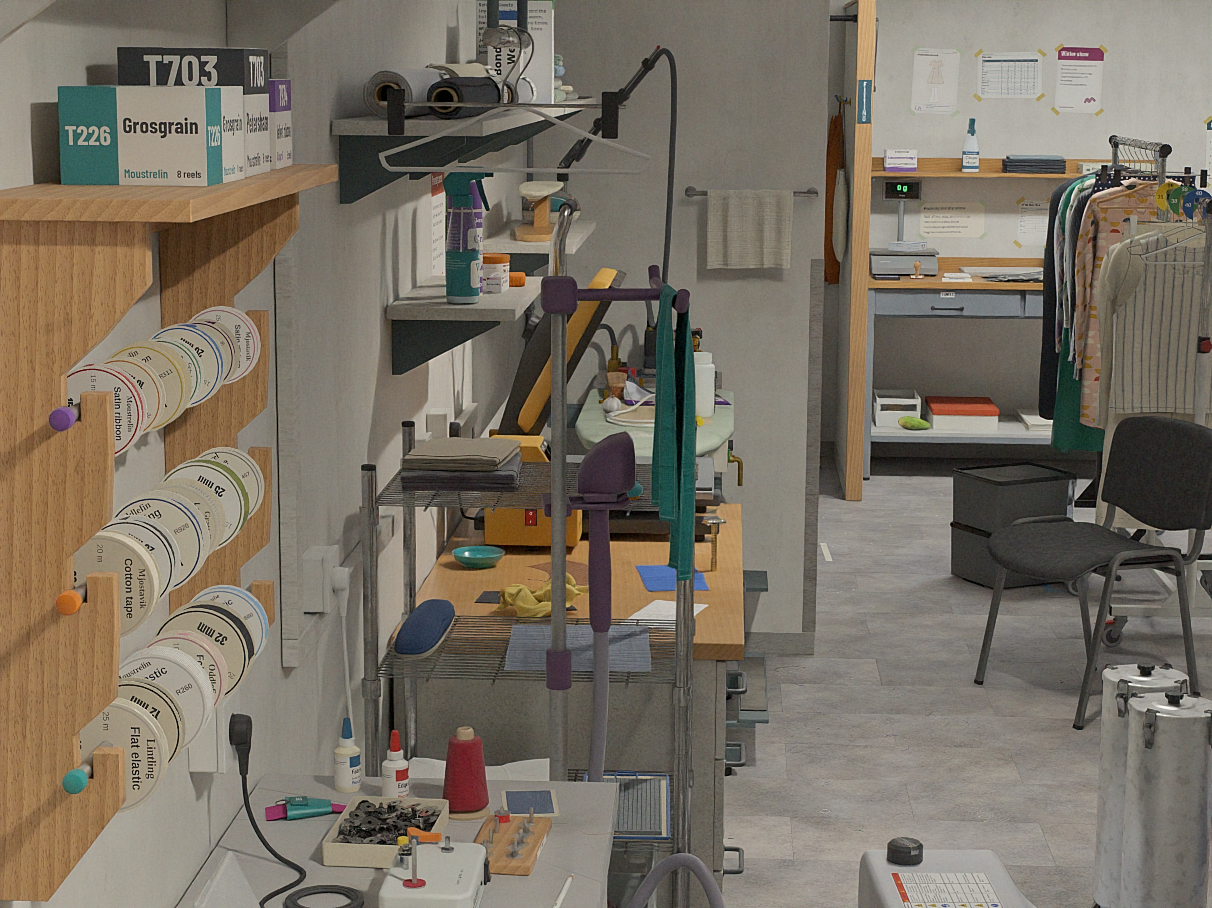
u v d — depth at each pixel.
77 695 1.837
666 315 3.046
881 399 10.148
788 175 6.795
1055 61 10.295
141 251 1.769
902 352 10.571
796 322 6.872
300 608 3.094
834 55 10.348
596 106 3.021
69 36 2.060
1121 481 6.711
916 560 8.413
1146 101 10.303
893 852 4.162
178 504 2.054
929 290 9.880
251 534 2.443
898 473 10.222
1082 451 10.599
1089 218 7.927
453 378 4.987
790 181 6.798
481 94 3.659
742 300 6.870
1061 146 10.361
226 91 1.996
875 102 10.374
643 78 6.769
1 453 1.805
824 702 6.518
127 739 1.914
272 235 2.384
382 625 4.010
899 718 6.363
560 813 2.800
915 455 10.648
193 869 2.601
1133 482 6.670
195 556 2.061
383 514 3.952
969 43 10.303
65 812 1.856
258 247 2.387
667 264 6.230
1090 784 5.786
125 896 2.305
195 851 2.609
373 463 3.877
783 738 6.165
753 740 6.145
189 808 2.576
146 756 1.915
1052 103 10.329
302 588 3.106
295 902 2.477
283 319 3.008
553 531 3.216
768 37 6.726
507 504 3.534
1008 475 8.003
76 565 1.888
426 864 2.453
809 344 6.880
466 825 2.753
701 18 6.727
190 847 2.584
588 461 3.259
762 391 6.916
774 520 6.985
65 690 1.837
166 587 1.974
